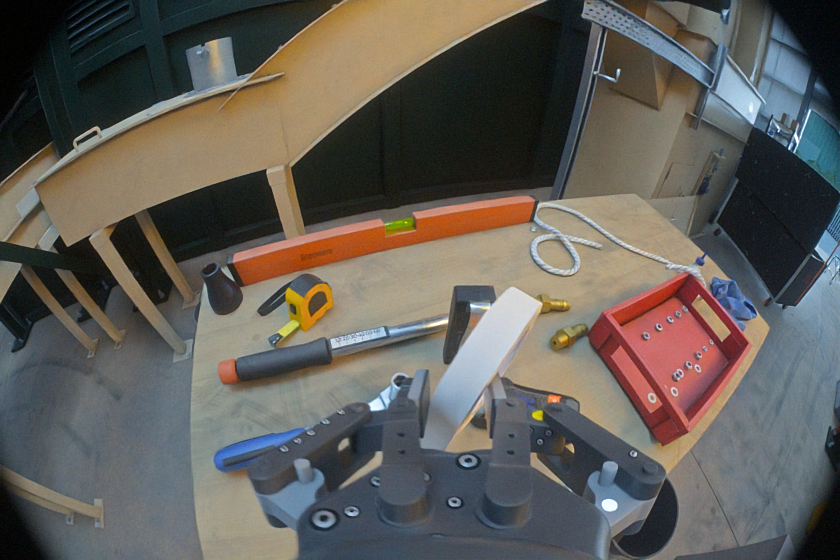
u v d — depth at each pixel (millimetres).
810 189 896
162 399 1060
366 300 459
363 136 1701
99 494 668
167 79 923
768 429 900
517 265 524
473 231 582
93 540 507
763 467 764
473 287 306
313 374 371
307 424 326
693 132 1168
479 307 280
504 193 2326
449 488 75
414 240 546
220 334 403
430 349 404
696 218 1996
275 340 388
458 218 545
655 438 306
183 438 961
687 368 358
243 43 1030
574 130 928
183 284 1360
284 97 736
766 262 1555
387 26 677
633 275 523
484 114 1847
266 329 415
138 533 629
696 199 1600
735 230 1945
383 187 2022
